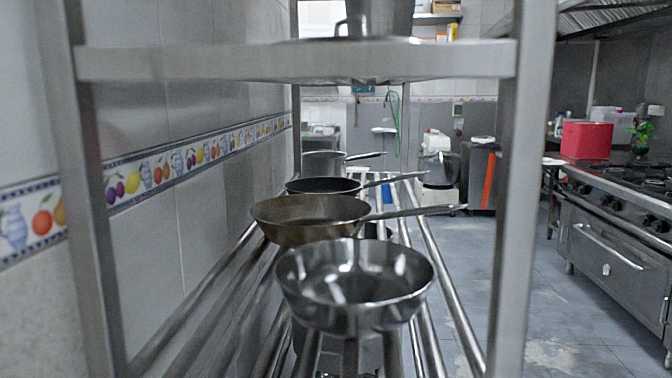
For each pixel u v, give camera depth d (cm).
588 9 312.2
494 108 529.1
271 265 89.4
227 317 106.5
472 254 369.9
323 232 93.8
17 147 42.3
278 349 61.9
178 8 77.5
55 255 47.7
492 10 505.1
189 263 83.5
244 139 119.4
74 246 47.1
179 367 57.1
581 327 256.5
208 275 84.8
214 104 96.0
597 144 345.5
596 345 238.5
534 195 42.1
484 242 398.3
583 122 368.1
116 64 42.8
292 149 194.3
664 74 389.3
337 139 506.3
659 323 213.9
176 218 77.6
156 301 70.6
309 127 548.2
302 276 72.0
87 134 45.4
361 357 118.1
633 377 212.1
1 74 40.4
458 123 527.0
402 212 90.3
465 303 285.9
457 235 417.8
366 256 76.2
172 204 75.9
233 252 97.5
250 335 127.7
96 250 47.2
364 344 117.5
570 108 522.4
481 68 40.3
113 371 50.6
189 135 82.8
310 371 56.2
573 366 220.7
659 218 218.9
